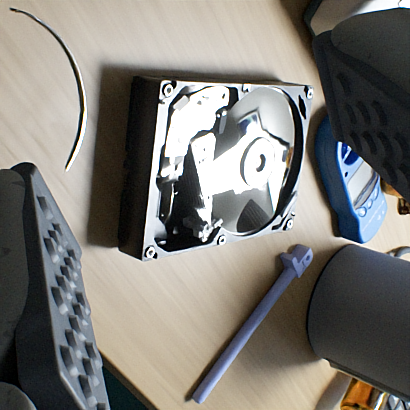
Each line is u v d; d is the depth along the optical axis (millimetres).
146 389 479
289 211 510
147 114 395
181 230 459
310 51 524
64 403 62
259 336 566
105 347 440
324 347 614
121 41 391
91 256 413
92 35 376
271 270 556
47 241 76
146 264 449
